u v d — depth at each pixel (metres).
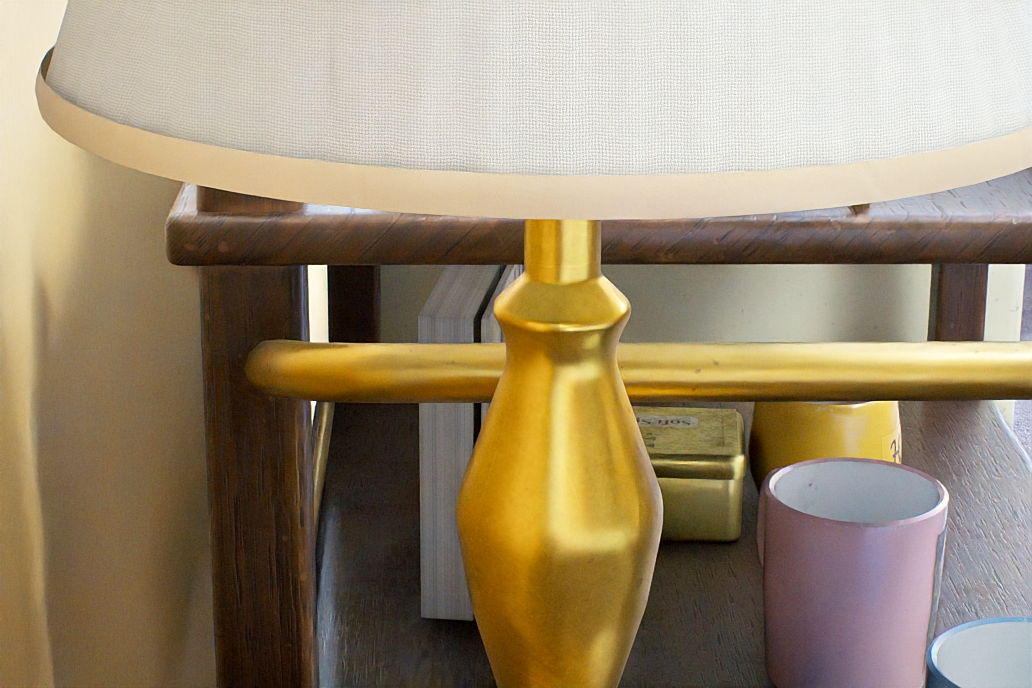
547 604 0.549
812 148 0.429
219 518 0.722
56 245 0.760
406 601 1.166
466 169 0.422
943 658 0.907
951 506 1.291
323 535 1.246
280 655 0.737
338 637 1.125
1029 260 0.699
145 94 0.454
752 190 0.423
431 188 0.421
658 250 0.693
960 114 0.448
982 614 1.154
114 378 0.892
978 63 0.453
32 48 0.713
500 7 0.421
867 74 0.434
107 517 0.871
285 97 0.433
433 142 0.423
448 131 0.423
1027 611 1.157
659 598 1.172
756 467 1.259
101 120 0.462
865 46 0.434
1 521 0.663
